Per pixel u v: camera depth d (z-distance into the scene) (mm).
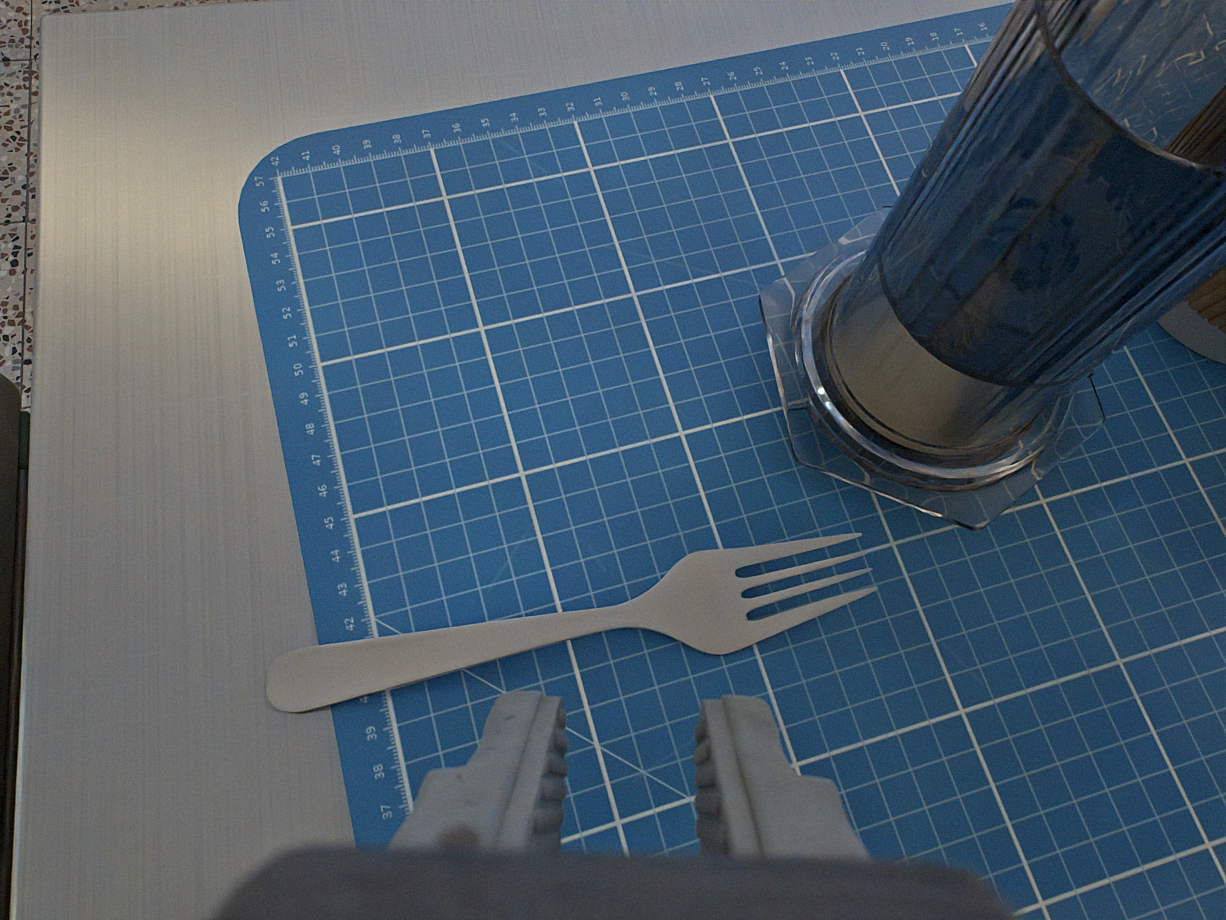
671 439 264
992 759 239
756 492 260
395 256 279
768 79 313
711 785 120
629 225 289
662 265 284
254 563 245
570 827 226
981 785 237
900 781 236
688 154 300
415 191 287
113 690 232
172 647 236
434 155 292
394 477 254
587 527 253
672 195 294
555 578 247
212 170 287
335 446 256
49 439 253
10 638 270
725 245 289
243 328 269
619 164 296
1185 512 268
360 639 238
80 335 264
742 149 302
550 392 267
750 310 281
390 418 260
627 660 241
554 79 309
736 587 248
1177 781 241
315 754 230
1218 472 273
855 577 254
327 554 245
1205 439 277
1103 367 283
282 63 303
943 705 243
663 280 283
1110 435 275
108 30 302
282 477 254
